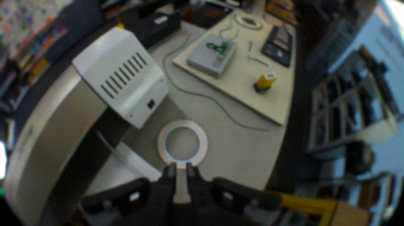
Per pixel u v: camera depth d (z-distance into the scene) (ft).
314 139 3.342
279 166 3.080
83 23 5.340
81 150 0.500
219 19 1.867
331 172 2.222
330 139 2.584
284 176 2.864
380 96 1.128
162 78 0.765
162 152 0.745
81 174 0.412
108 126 0.635
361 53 2.119
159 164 0.709
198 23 1.725
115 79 0.543
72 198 0.286
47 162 0.210
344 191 0.993
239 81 1.101
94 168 0.464
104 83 0.501
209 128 0.896
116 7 7.677
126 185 0.204
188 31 1.596
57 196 0.231
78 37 5.475
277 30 1.767
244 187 0.229
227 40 1.302
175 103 0.989
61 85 0.378
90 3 5.027
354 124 2.156
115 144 0.582
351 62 2.811
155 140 0.803
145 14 4.171
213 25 1.710
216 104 1.016
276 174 2.928
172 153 0.765
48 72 4.146
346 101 2.592
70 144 0.333
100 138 0.562
